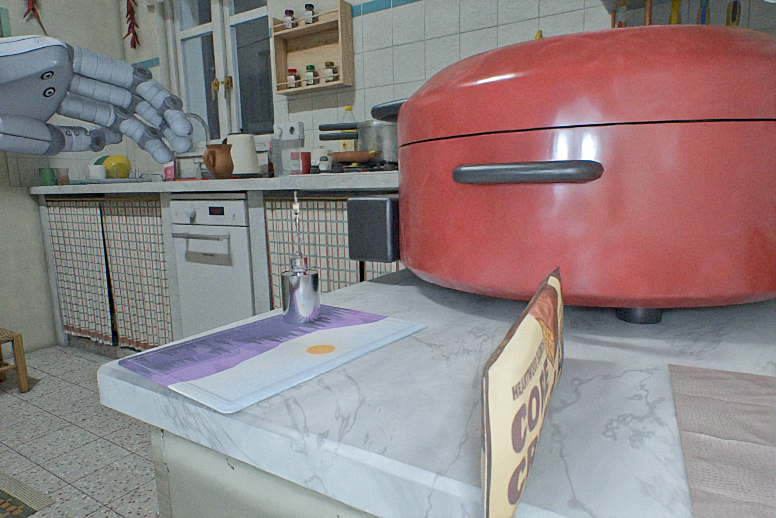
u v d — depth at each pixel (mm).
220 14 2651
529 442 174
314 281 407
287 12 2240
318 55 2249
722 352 322
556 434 224
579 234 354
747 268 348
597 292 356
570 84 342
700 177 334
